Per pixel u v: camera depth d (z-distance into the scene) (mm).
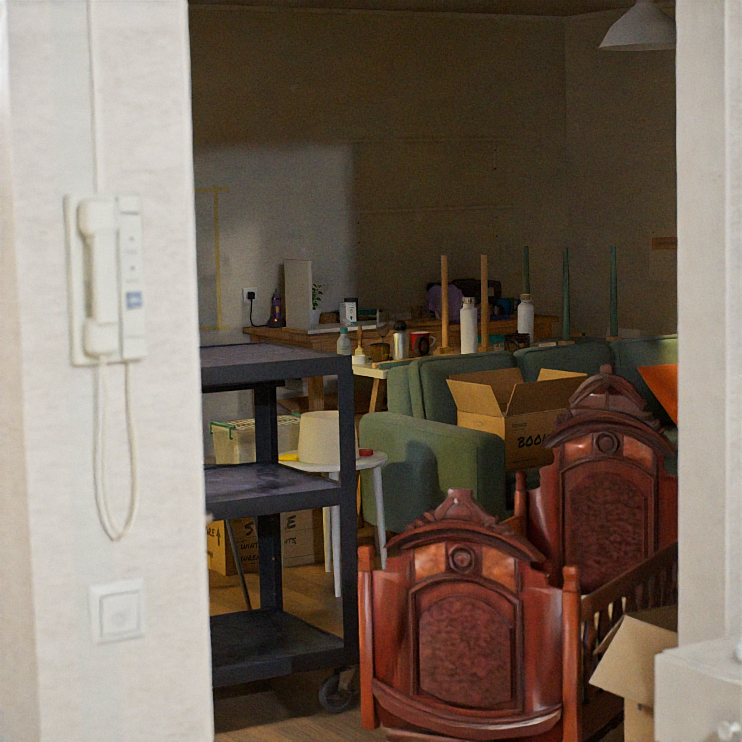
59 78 2243
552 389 6533
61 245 2265
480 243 10079
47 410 2275
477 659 3807
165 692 2404
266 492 4889
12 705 2403
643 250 9823
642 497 4535
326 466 6300
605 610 3857
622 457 4558
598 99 10056
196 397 2387
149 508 2366
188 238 2360
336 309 9599
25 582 2310
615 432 4559
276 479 5098
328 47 9425
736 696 2627
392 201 9732
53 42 2234
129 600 2346
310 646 4998
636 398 4517
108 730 2362
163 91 2322
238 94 9160
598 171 10112
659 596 4188
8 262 2263
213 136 9104
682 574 3052
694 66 2917
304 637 5098
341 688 4966
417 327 8998
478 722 3815
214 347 5257
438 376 6890
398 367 7012
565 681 3708
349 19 9480
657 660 2783
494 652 3784
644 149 9742
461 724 3836
